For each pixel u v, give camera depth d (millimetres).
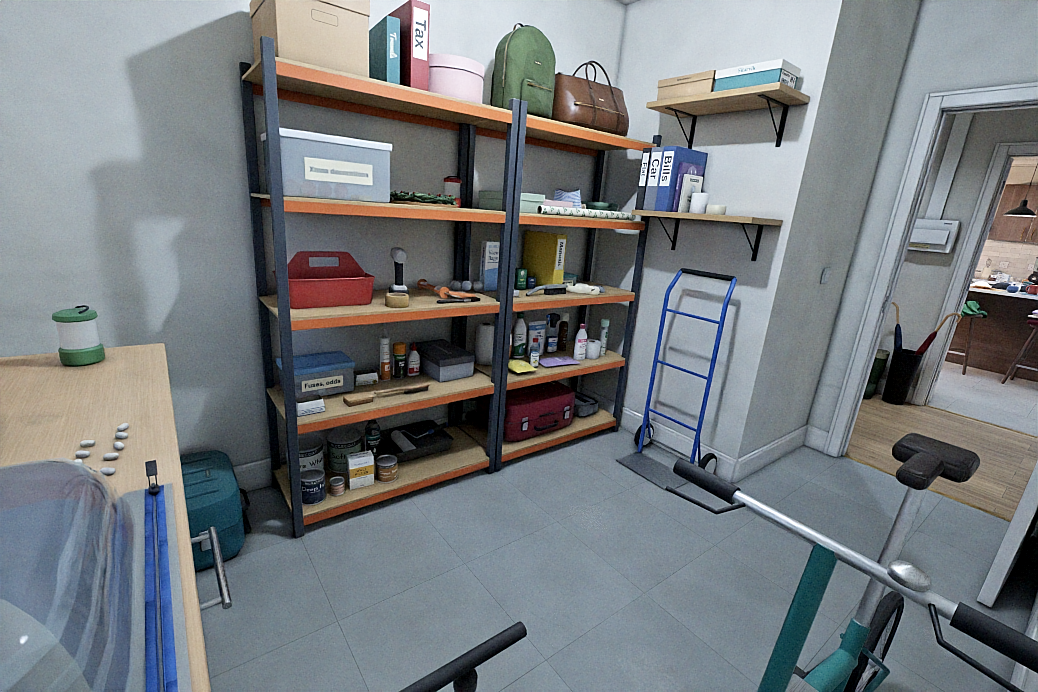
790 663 678
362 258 2261
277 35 1481
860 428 3470
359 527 2030
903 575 586
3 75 1437
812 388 3001
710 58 2440
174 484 771
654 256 2851
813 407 3078
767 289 2343
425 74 1831
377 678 1396
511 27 2405
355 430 2331
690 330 2712
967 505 2555
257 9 1636
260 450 2212
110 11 1538
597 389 3359
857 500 2525
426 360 2409
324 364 2044
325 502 2020
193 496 1714
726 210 2464
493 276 2522
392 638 1528
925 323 3956
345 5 1569
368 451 2164
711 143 2487
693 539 2117
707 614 1716
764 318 2370
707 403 2678
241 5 1736
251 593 1656
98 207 1649
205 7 1677
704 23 2444
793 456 2963
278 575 1743
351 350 2351
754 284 2391
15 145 1491
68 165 1576
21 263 1570
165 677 464
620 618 1671
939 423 3678
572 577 1843
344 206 1701
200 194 1815
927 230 3787
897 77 2516
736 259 2451
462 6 2227
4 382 1092
